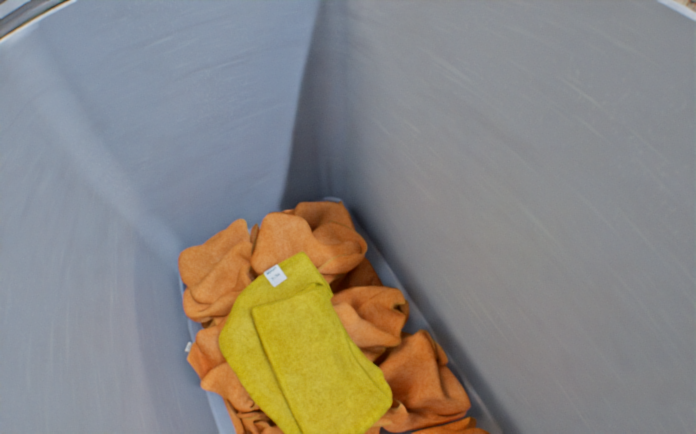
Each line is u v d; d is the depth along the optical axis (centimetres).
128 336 30.2
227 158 52.0
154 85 35.6
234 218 62.9
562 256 21.8
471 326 39.1
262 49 41.5
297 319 36.0
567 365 23.2
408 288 56.1
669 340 12.6
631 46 11.2
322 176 68.3
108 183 38.9
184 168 48.1
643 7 9.4
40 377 13.2
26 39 18.8
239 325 35.8
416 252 47.9
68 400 14.9
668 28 8.6
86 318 23.6
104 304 28.3
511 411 34.5
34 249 19.0
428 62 29.2
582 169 17.8
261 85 45.8
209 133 46.5
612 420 17.6
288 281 41.3
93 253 30.2
